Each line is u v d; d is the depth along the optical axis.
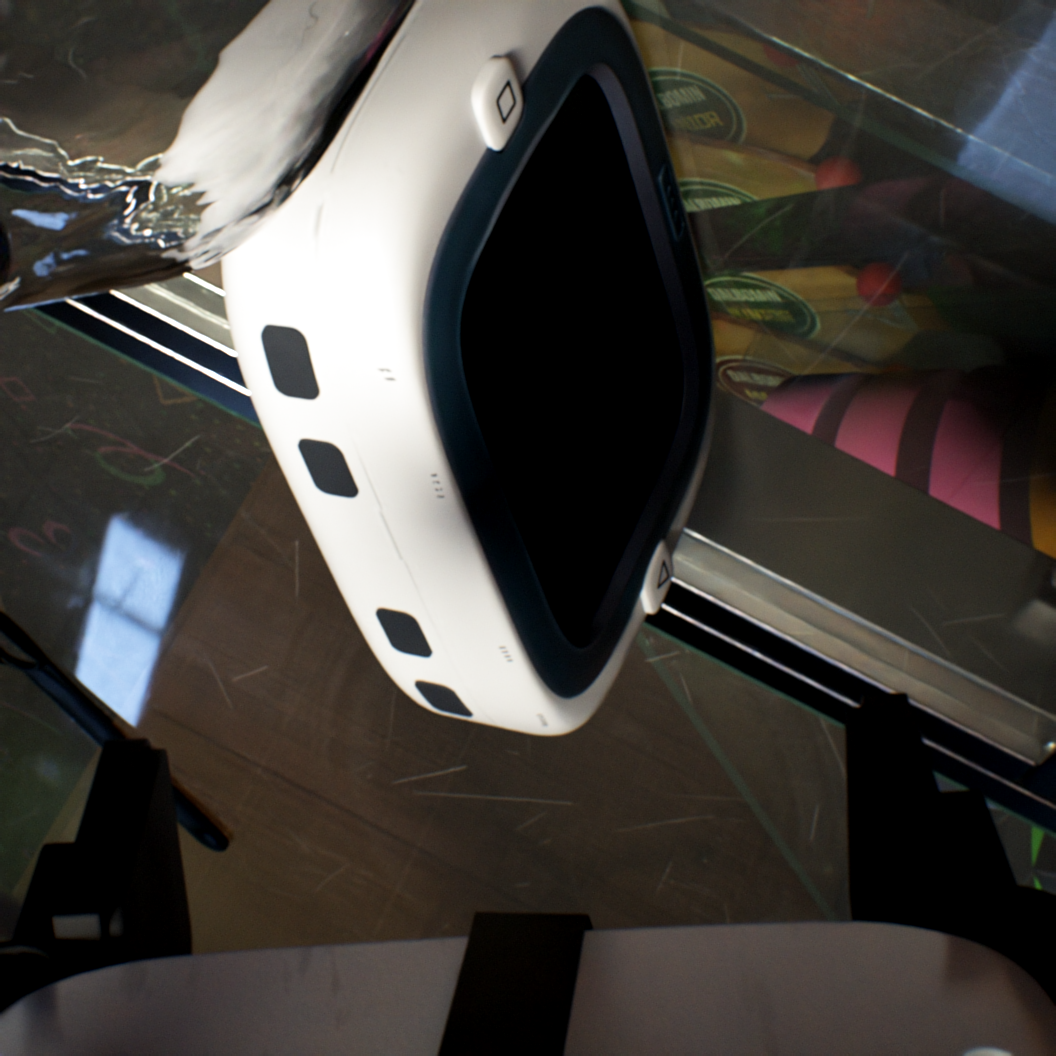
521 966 0.212
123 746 0.283
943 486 0.796
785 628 0.570
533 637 0.425
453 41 0.386
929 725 0.571
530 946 0.215
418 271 0.372
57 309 0.598
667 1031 0.204
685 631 0.587
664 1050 0.201
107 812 0.269
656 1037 0.203
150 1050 0.208
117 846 0.262
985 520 0.786
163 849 0.279
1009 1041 0.201
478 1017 0.204
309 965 0.217
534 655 0.427
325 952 0.219
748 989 0.209
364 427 0.386
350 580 0.424
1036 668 0.566
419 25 0.389
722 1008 0.206
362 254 0.369
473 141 0.383
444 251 0.377
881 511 0.581
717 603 0.571
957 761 0.579
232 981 0.216
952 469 0.795
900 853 0.250
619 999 0.208
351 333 0.374
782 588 0.567
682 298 0.466
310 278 0.374
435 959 0.217
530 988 0.208
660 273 0.460
